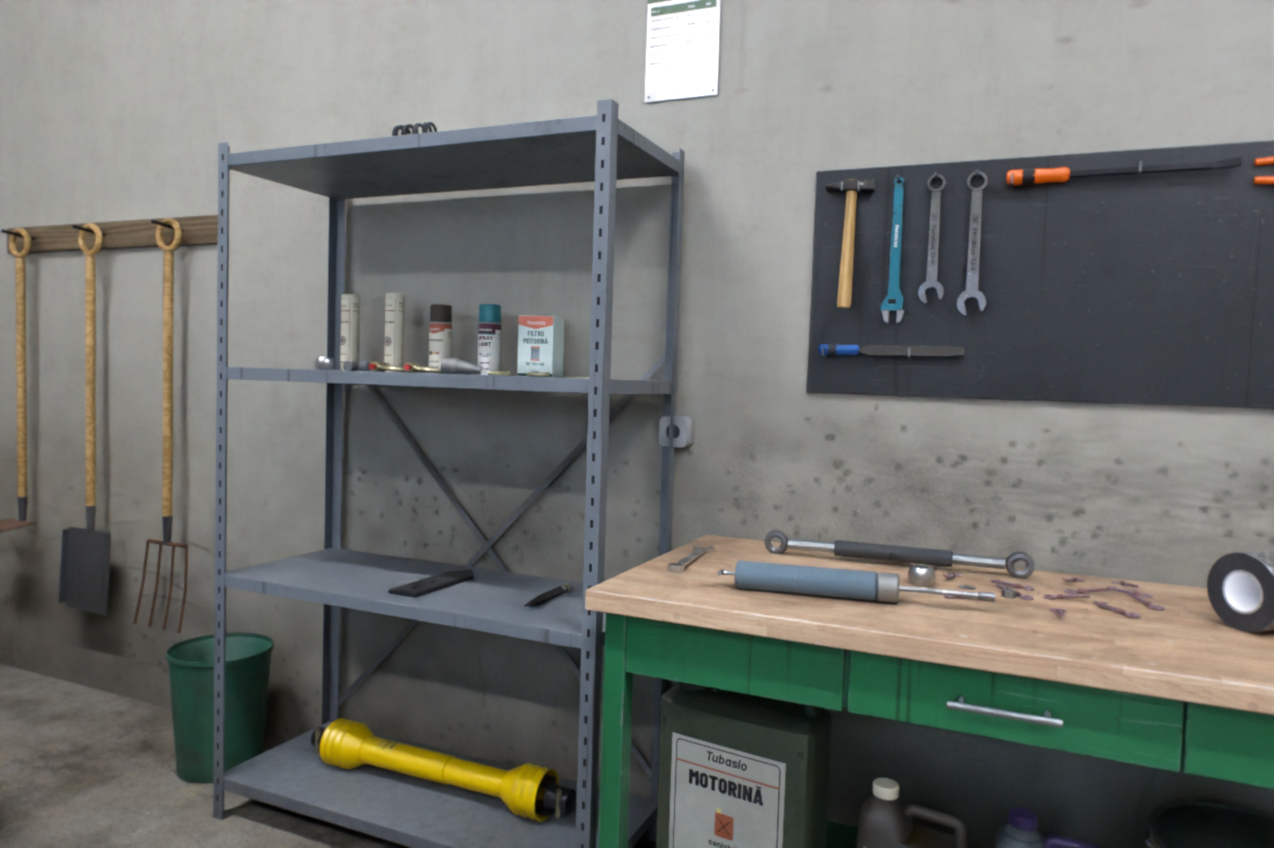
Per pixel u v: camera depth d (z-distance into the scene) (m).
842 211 2.148
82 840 2.308
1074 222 1.942
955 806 2.100
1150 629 1.499
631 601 1.615
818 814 1.729
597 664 1.952
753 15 2.237
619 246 2.412
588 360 2.463
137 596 3.268
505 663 2.610
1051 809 2.014
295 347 2.908
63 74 3.341
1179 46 1.862
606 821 1.685
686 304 2.338
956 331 2.050
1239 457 1.843
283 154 2.264
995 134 2.014
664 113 2.345
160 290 3.162
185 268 3.106
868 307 2.130
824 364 2.179
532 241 2.524
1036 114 1.978
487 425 2.608
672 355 2.283
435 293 2.669
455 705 2.690
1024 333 1.991
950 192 2.045
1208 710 1.274
